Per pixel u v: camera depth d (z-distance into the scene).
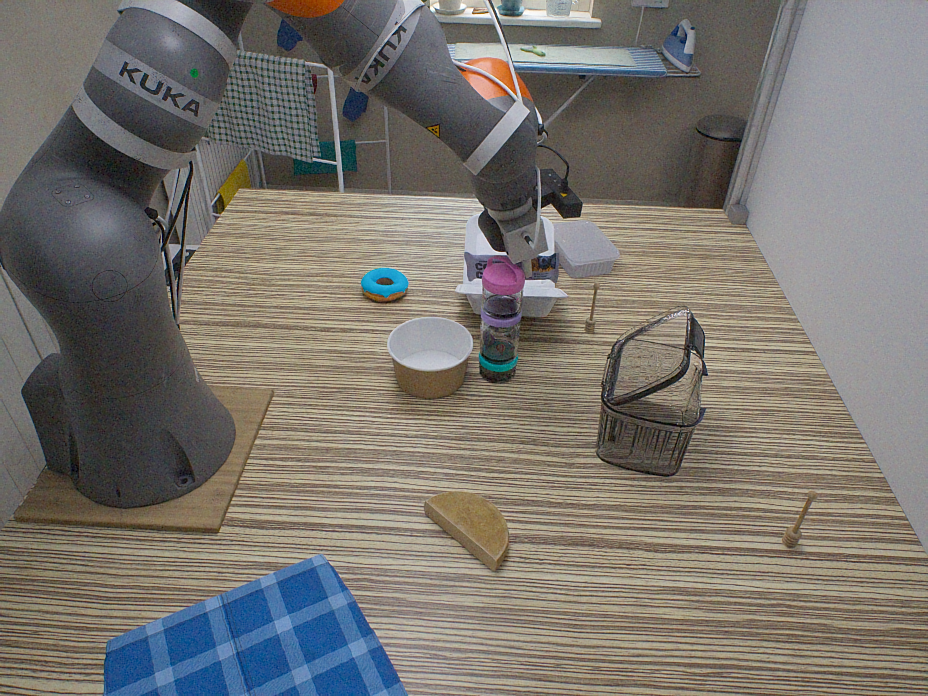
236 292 1.441
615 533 0.988
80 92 0.784
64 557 0.938
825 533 0.996
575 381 1.244
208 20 0.784
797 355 1.316
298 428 1.137
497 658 0.841
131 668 0.819
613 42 2.973
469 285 1.416
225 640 0.849
